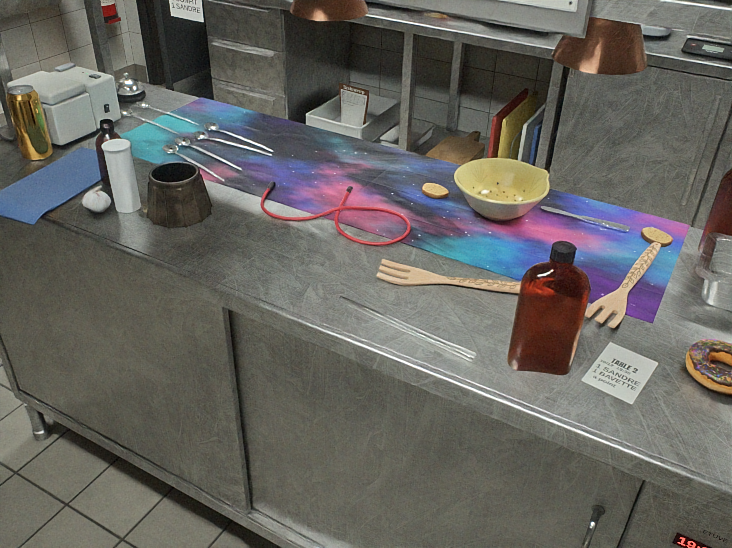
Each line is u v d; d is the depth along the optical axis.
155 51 4.330
